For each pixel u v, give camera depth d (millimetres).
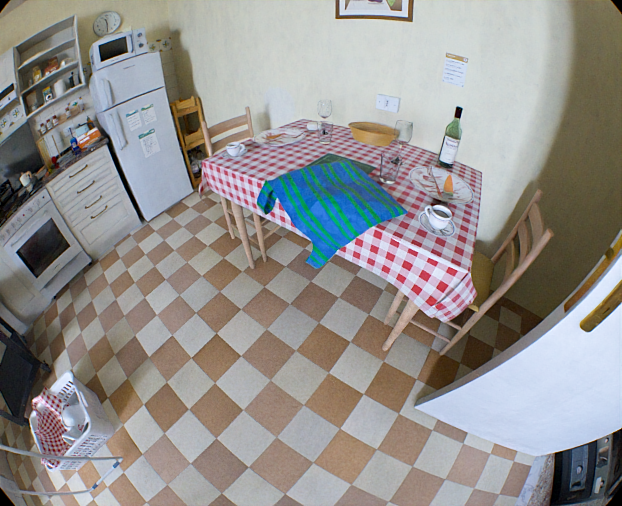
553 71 395
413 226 619
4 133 533
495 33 473
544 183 718
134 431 735
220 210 1962
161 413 839
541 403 369
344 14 785
